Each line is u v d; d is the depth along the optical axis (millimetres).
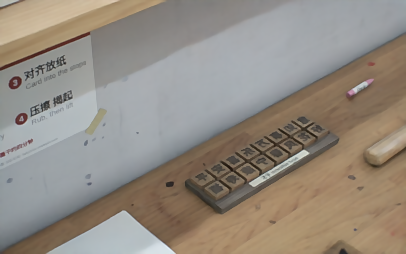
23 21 667
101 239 1031
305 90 1354
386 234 1080
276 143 1209
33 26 660
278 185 1157
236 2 1131
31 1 695
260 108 1309
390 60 1434
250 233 1078
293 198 1136
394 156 1215
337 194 1144
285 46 1269
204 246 1057
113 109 1066
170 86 1123
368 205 1126
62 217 1104
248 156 1181
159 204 1121
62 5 690
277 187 1154
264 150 1195
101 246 1021
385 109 1313
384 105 1322
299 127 1240
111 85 1040
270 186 1155
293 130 1232
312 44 1320
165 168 1184
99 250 1015
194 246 1057
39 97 964
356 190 1151
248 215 1106
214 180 1142
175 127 1178
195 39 1110
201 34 1114
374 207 1123
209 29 1120
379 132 1263
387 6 1427
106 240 1030
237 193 1125
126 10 713
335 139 1228
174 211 1110
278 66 1284
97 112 1046
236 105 1257
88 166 1088
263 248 1056
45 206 1068
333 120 1287
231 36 1162
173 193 1140
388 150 1190
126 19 1000
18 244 1055
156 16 1034
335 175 1177
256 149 1201
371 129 1269
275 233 1079
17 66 917
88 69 997
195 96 1174
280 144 1205
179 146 1208
